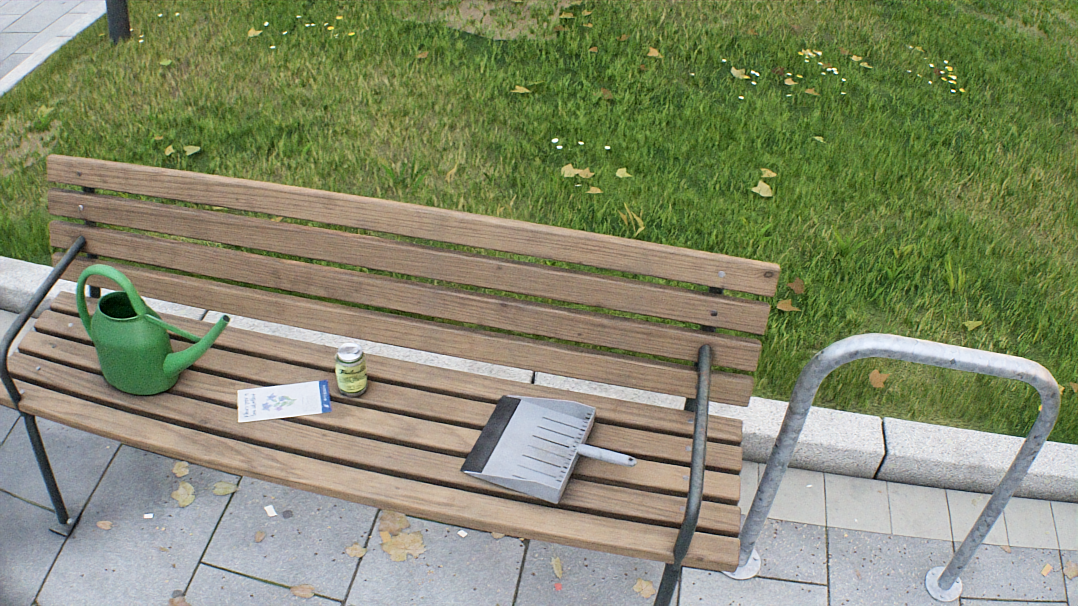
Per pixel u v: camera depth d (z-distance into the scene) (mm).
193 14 4567
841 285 2997
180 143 3441
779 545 2287
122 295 1894
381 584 2119
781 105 4086
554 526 1751
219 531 2186
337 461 1854
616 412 2007
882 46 4875
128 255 2072
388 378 2041
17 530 2076
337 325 2049
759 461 2509
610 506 1799
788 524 2344
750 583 2189
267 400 1950
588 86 4025
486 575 2167
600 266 1901
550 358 1997
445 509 1763
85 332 2064
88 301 2155
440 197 3256
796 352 2673
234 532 2190
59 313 2110
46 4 5064
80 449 2334
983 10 5877
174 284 2080
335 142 3521
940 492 2446
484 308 1977
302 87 3896
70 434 2372
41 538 2074
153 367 1883
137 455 2347
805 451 2454
